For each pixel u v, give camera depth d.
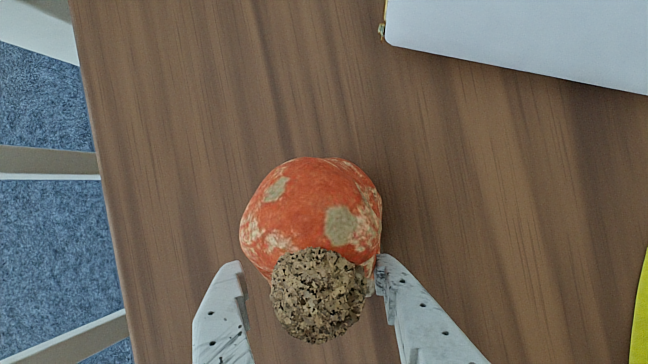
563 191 0.184
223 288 0.132
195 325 0.121
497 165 0.188
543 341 0.186
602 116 0.181
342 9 0.199
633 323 0.178
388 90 0.196
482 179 0.189
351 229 0.122
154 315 0.218
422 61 0.193
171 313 0.216
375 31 0.196
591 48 0.159
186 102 0.213
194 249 0.213
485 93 0.189
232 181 0.209
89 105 0.223
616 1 0.149
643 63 0.158
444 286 0.193
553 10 0.155
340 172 0.133
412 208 0.195
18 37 0.310
